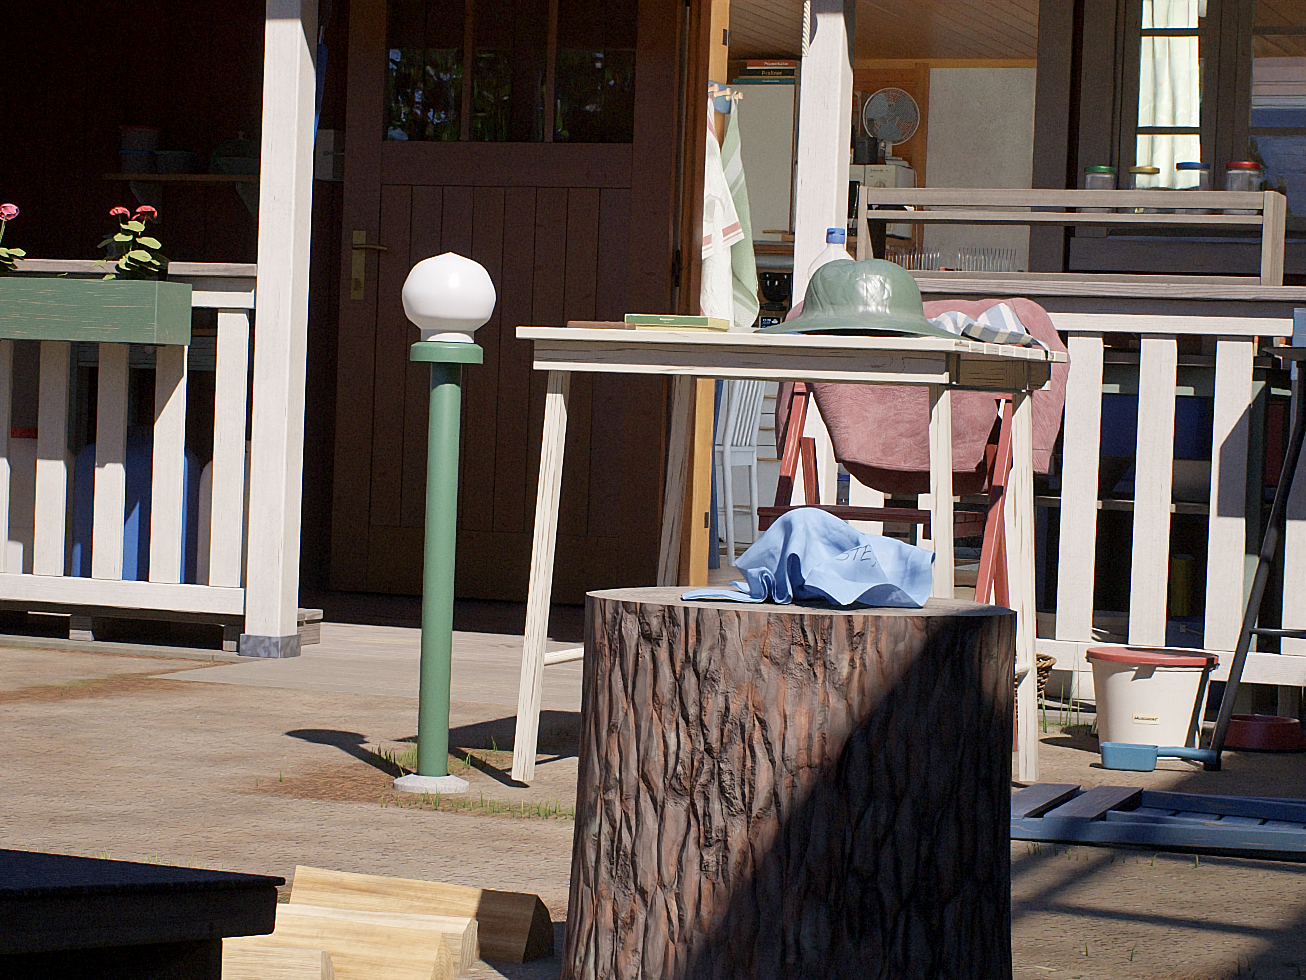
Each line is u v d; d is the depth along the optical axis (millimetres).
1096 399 6425
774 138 14044
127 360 7261
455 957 3303
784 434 5665
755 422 12194
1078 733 6067
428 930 3309
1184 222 6393
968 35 13144
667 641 2958
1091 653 5687
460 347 4777
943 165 14094
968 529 5421
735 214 9420
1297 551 6281
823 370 4668
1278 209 6386
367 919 3339
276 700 6123
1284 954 3619
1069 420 6446
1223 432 6331
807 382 5334
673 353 4755
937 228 14109
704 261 9459
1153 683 5614
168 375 7212
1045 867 4246
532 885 3921
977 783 2977
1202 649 6368
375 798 4703
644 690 2974
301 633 7449
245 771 4974
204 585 7212
